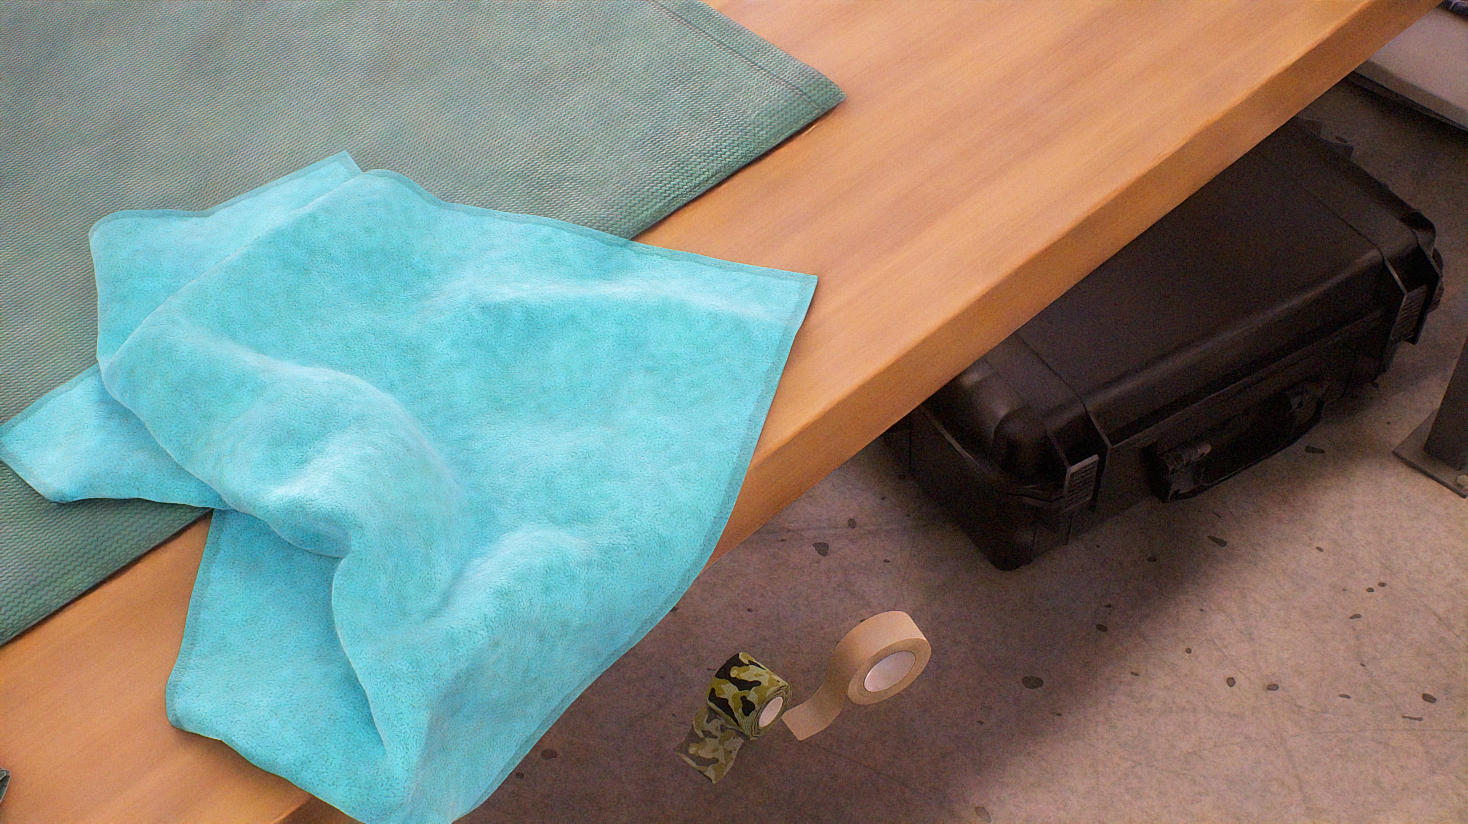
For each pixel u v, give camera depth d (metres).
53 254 0.690
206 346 0.610
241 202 0.702
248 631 0.569
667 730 1.523
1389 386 1.754
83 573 0.586
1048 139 0.720
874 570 1.628
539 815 1.473
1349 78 2.036
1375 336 1.646
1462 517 1.642
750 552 1.647
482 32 0.776
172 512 0.602
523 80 0.752
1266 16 0.770
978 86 0.745
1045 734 1.506
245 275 0.640
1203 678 1.537
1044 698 1.530
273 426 0.583
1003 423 1.479
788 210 0.698
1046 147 0.717
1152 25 0.768
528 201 0.700
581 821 1.468
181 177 0.718
